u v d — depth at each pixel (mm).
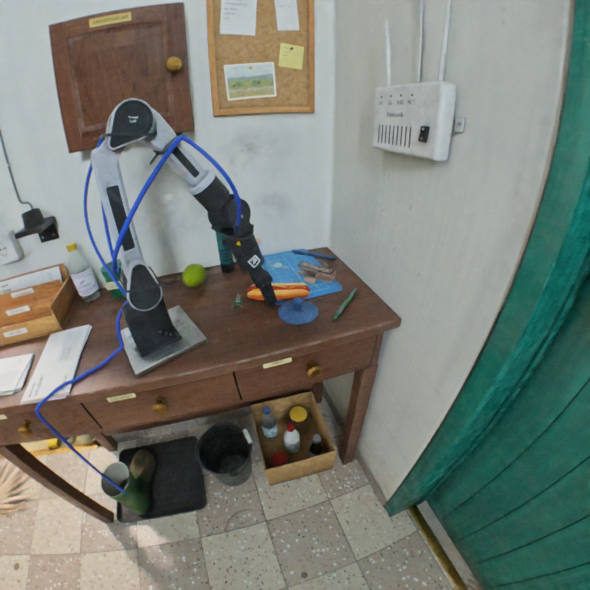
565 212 249
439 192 444
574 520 347
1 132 427
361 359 685
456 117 355
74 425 490
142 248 735
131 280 426
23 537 634
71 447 452
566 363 393
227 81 576
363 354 677
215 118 627
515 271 342
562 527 371
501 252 355
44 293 598
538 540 424
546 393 437
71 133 462
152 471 976
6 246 544
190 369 491
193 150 651
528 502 467
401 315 631
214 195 479
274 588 665
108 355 511
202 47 521
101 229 663
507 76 260
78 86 421
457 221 422
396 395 712
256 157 717
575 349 375
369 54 497
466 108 339
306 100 663
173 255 780
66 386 426
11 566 525
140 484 853
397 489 795
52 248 628
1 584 458
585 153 207
